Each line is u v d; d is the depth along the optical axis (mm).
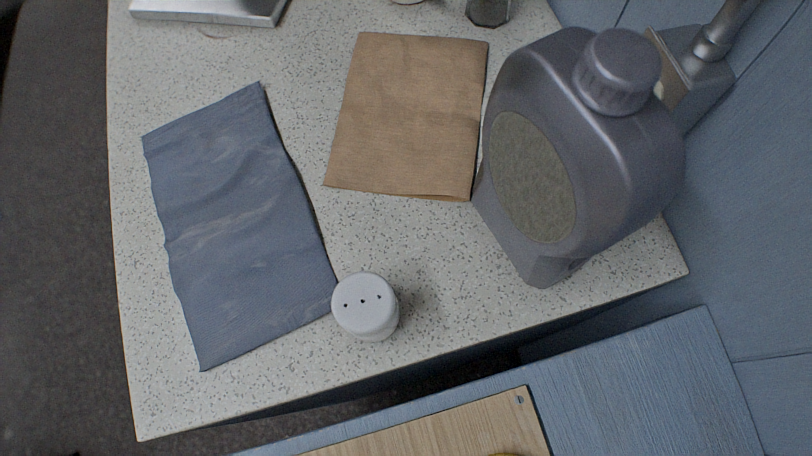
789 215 259
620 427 345
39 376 1287
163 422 364
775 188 265
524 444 339
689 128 320
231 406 365
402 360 369
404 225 403
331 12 480
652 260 382
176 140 433
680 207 372
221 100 445
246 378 371
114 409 1249
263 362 374
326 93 448
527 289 381
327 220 408
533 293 380
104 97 1579
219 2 474
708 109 304
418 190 406
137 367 378
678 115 291
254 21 470
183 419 364
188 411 366
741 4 217
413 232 401
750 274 309
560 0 451
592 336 648
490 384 360
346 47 464
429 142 421
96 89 1594
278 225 403
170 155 434
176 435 1221
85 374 1283
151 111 455
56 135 1546
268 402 365
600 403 352
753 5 215
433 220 403
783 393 300
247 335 375
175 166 430
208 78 463
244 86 456
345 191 416
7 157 1537
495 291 382
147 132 448
